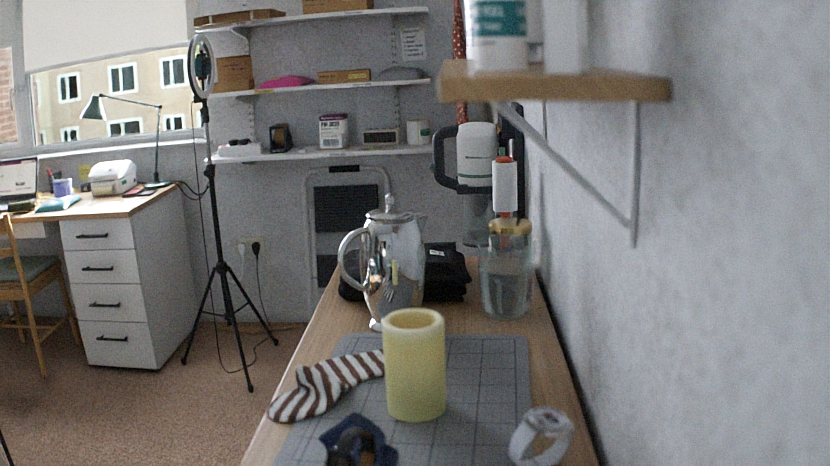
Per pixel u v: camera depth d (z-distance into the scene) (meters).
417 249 1.052
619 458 0.653
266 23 2.647
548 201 1.208
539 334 1.045
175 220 2.954
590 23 0.747
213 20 2.534
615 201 0.689
